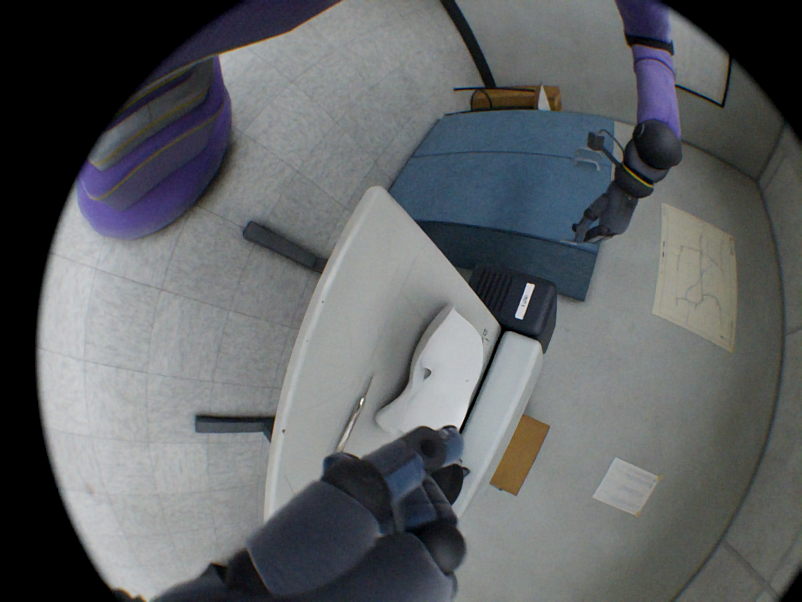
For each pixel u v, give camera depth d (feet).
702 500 1.990
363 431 0.673
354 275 0.464
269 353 2.930
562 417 3.289
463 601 3.228
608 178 2.043
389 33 1.465
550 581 2.761
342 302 0.464
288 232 2.525
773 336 1.626
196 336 1.884
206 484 2.197
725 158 1.794
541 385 3.491
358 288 0.486
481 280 1.510
